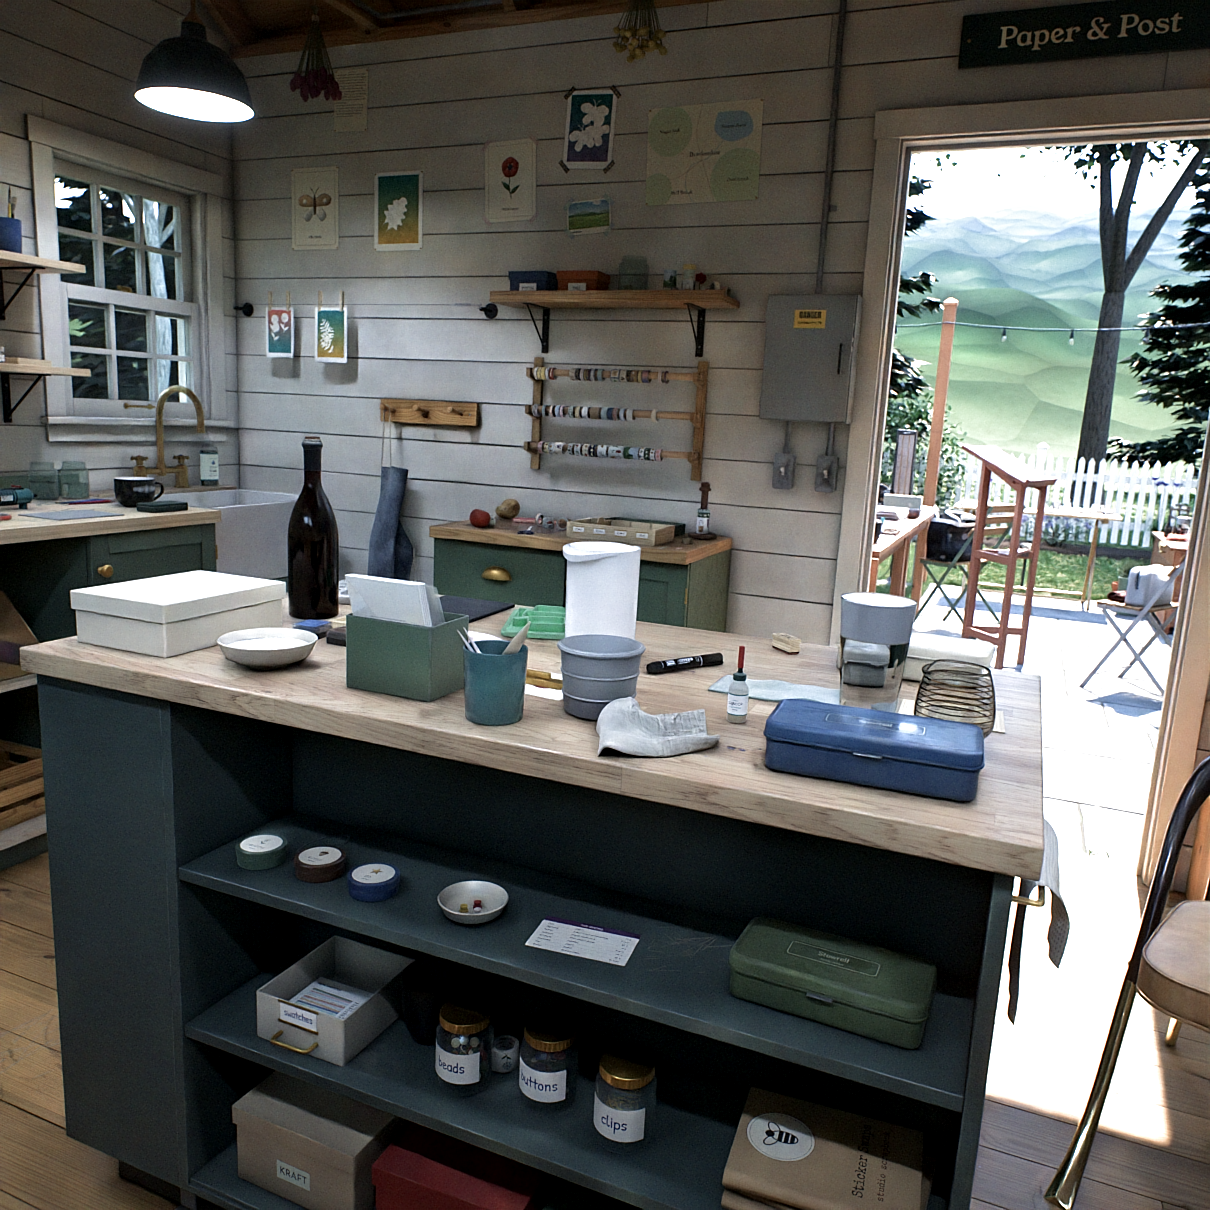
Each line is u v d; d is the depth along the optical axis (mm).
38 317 3017
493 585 2991
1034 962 2353
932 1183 1164
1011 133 2631
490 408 3379
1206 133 2503
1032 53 2568
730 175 2936
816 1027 1057
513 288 3126
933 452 7916
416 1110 1243
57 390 3089
